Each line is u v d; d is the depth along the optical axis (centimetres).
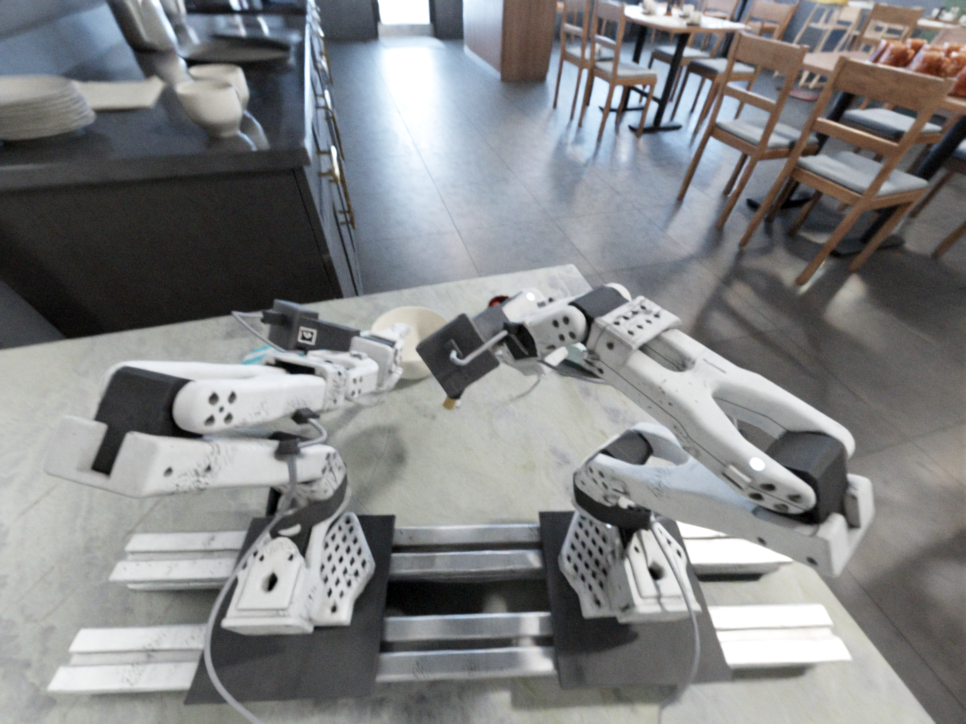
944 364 161.8
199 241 68.8
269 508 29.6
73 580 36.9
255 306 81.1
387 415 50.6
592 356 22.6
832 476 17.5
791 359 161.0
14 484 42.9
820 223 242.8
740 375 20.8
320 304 65.2
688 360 21.8
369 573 32.9
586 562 33.6
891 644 95.4
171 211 64.2
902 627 97.9
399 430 49.1
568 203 250.9
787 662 31.1
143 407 16.4
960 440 136.5
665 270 202.4
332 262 79.4
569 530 35.7
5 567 37.5
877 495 121.6
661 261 208.1
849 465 128.4
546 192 260.9
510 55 443.8
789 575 39.1
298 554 28.4
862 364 160.3
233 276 75.2
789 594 38.0
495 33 443.1
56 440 15.9
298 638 30.6
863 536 112.9
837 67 158.7
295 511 28.7
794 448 18.4
